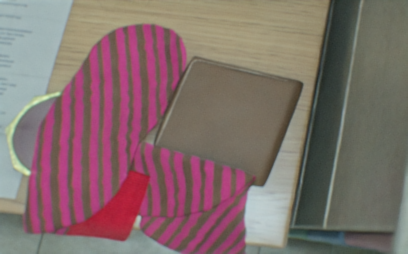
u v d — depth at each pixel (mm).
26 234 1236
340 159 469
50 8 553
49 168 499
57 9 553
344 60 547
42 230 499
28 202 499
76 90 524
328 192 480
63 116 518
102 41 544
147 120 512
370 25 460
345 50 553
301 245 1234
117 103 522
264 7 555
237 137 508
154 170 499
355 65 488
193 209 485
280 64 542
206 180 485
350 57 510
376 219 329
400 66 347
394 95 347
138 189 504
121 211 505
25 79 537
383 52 398
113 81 533
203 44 546
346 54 543
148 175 503
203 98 516
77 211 501
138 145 499
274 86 519
